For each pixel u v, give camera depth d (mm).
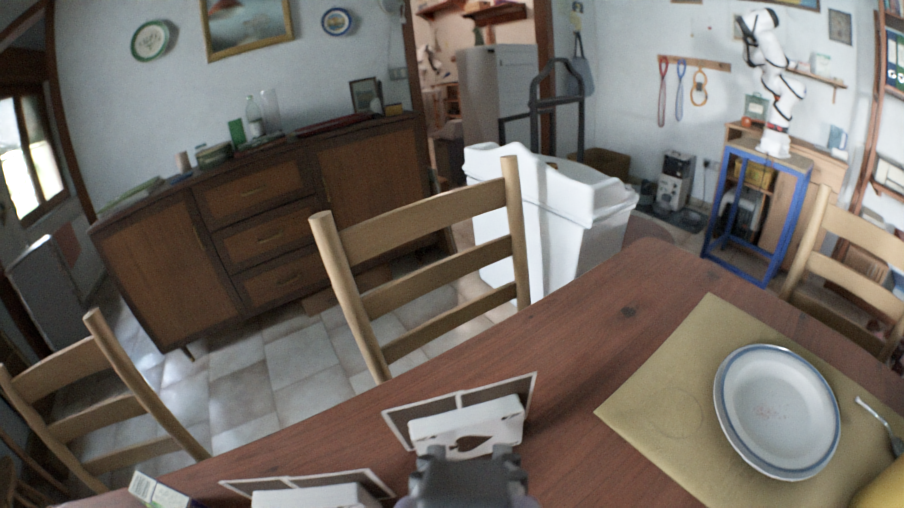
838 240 1270
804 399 222
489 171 778
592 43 2378
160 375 1224
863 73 757
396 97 1778
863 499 86
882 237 322
